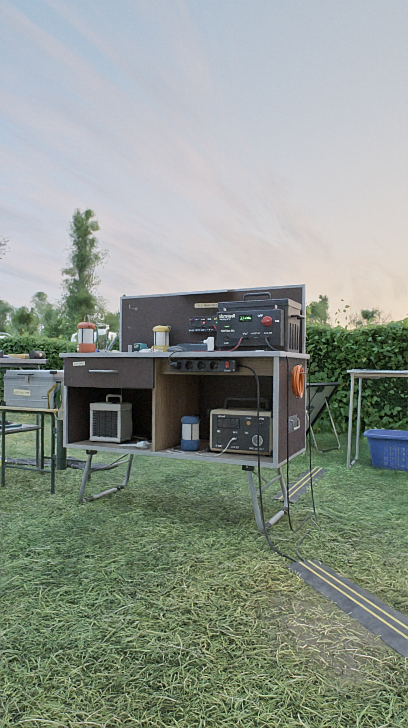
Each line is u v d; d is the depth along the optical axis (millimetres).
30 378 2615
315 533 1977
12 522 2057
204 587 1472
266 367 1961
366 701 982
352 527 2055
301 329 2306
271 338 2059
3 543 1841
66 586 1475
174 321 2602
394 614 1311
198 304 2540
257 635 1217
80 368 2297
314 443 4210
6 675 1056
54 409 2516
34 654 1133
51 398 2382
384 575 1580
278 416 1902
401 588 1464
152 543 1841
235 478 2895
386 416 4393
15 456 3590
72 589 1423
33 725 902
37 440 3078
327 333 4561
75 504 2347
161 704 949
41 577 1524
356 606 1351
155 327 2532
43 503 2375
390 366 4365
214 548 1805
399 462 3153
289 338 2111
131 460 2670
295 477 2860
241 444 2075
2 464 2687
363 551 1768
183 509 2294
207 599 1380
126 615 1314
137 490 2626
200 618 1283
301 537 1929
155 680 1030
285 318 2083
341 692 1008
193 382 2476
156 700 980
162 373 2169
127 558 1682
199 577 1555
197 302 2543
